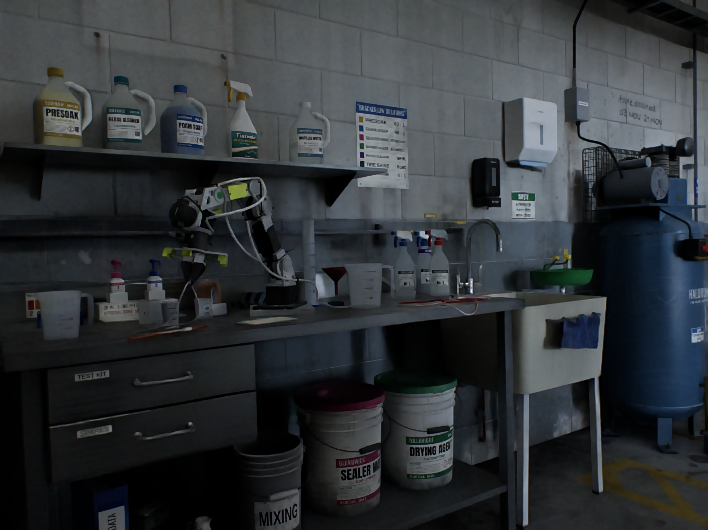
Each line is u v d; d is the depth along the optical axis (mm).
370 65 2460
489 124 2878
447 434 2063
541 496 2469
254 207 1677
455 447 2770
